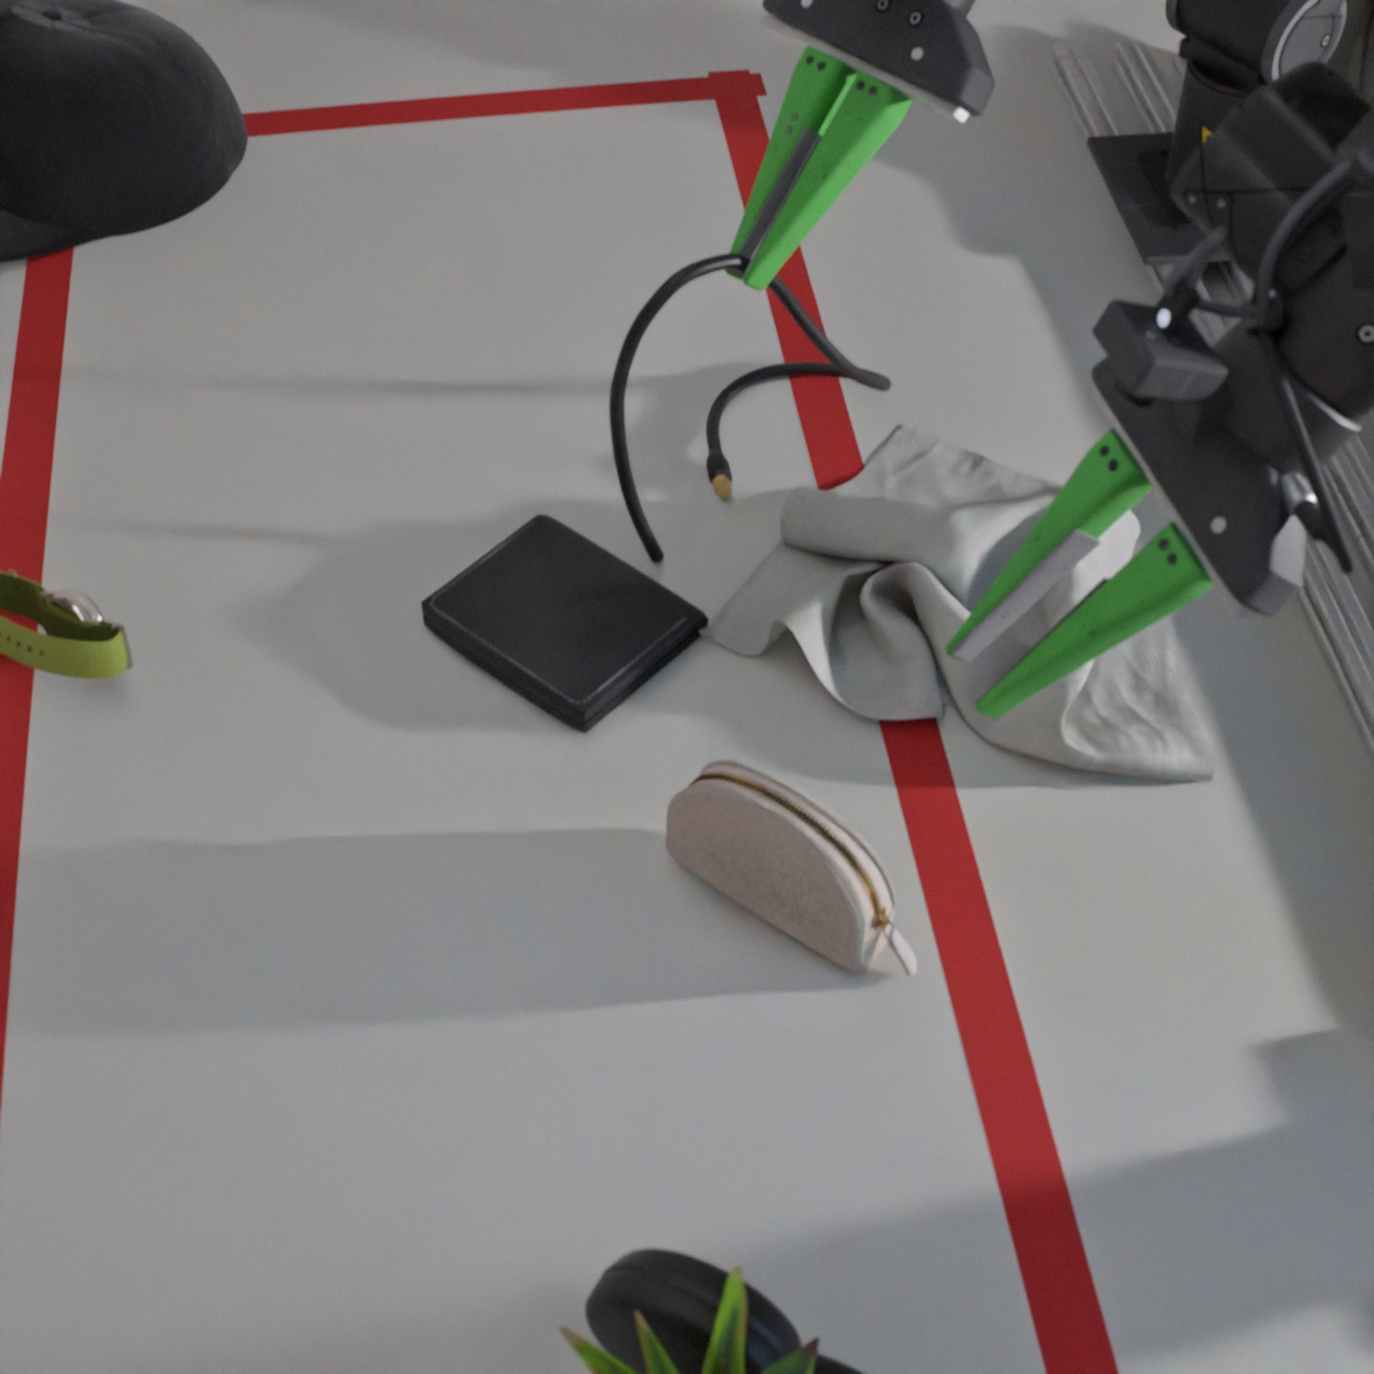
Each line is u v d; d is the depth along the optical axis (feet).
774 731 3.277
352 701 3.308
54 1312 2.611
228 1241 2.683
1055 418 3.781
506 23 4.666
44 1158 2.758
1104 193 4.254
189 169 4.120
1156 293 4.033
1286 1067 2.876
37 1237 2.680
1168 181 4.094
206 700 3.305
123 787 3.185
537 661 3.291
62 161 3.976
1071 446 3.731
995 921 3.039
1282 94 2.373
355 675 3.345
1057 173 4.298
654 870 3.094
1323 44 3.785
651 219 4.170
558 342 3.908
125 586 3.472
